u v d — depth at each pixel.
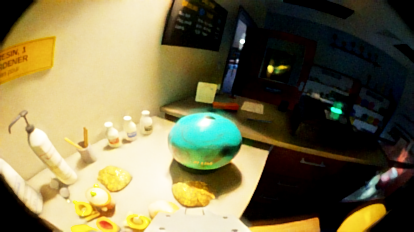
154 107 0.792
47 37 0.154
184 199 0.298
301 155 0.619
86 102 0.406
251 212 0.865
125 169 0.390
